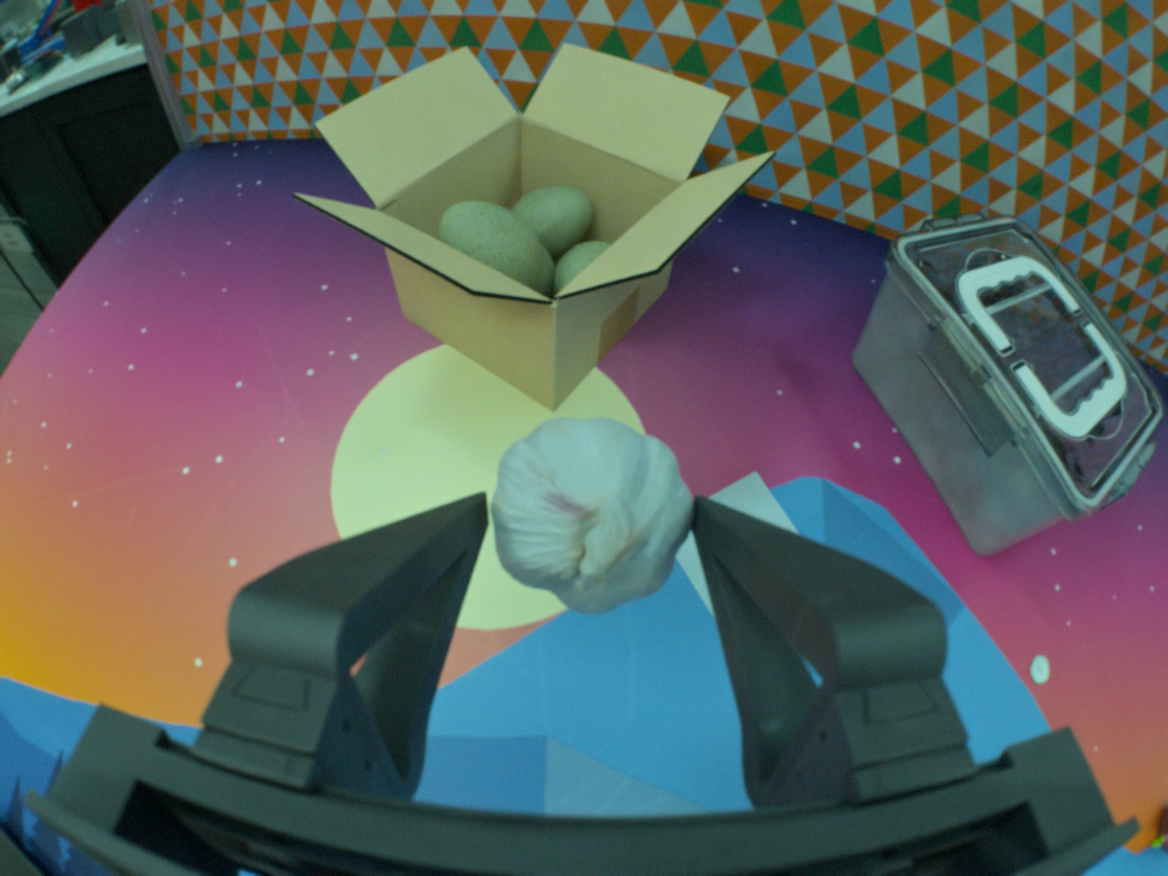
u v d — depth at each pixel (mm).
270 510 356
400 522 113
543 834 53
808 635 77
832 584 83
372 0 420
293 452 379
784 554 98
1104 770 260
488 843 52
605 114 385
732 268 487
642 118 376
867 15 337
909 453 401
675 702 311
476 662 318
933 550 361
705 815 57
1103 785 253
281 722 62
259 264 475
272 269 471
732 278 480
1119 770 257
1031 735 286
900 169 458
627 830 56
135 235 508
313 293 455
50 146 729
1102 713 286
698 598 343
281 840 53
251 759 57
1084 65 268
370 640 79
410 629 112
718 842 52
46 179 843
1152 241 364
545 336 337
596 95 385
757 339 447
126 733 55
